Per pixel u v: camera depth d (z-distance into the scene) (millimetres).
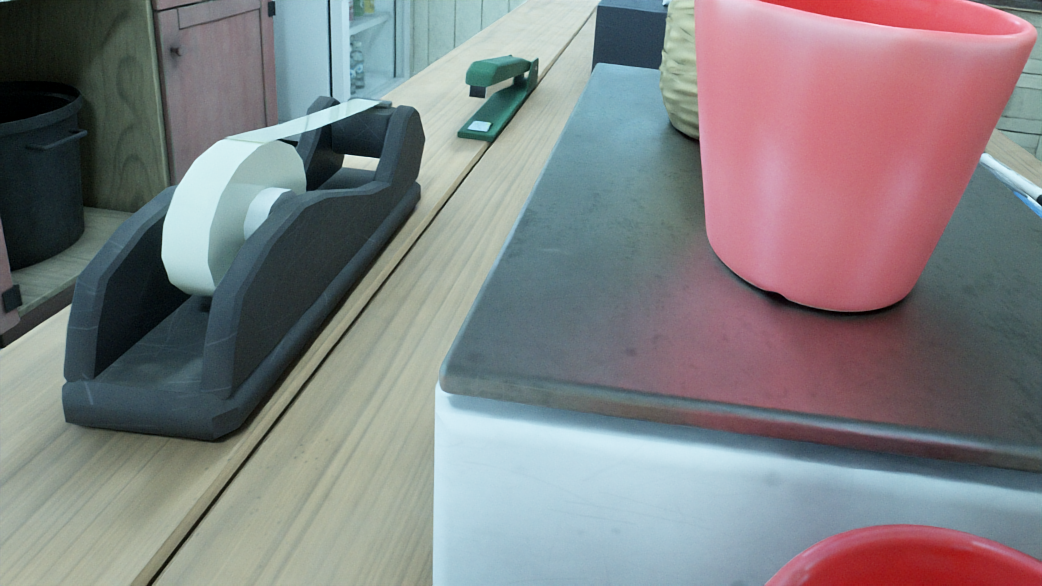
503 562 173
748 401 153
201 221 243
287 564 196
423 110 585
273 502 214
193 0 1675
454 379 152
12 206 1390
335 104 395
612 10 652
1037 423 155
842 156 167
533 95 662
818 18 158
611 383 154
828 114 164
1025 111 2514
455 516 170
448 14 3086
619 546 169
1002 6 2379
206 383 229
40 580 182
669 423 152
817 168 171
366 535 207
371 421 250
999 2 2375
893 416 153
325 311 295
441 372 153
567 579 174
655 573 171
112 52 1587
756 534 165
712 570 170
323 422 247
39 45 1595
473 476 166
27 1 1566
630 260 207
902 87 156
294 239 264
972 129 166
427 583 195
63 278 1423
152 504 209
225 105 1858
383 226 359
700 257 213
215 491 218
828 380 163
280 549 200
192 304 273
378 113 388
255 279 238
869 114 160
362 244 334
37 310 1404
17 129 1353
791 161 174
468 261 364
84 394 227
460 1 3066
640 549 169
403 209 386
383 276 344
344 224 310
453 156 497
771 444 164
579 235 219
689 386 155
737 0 175
